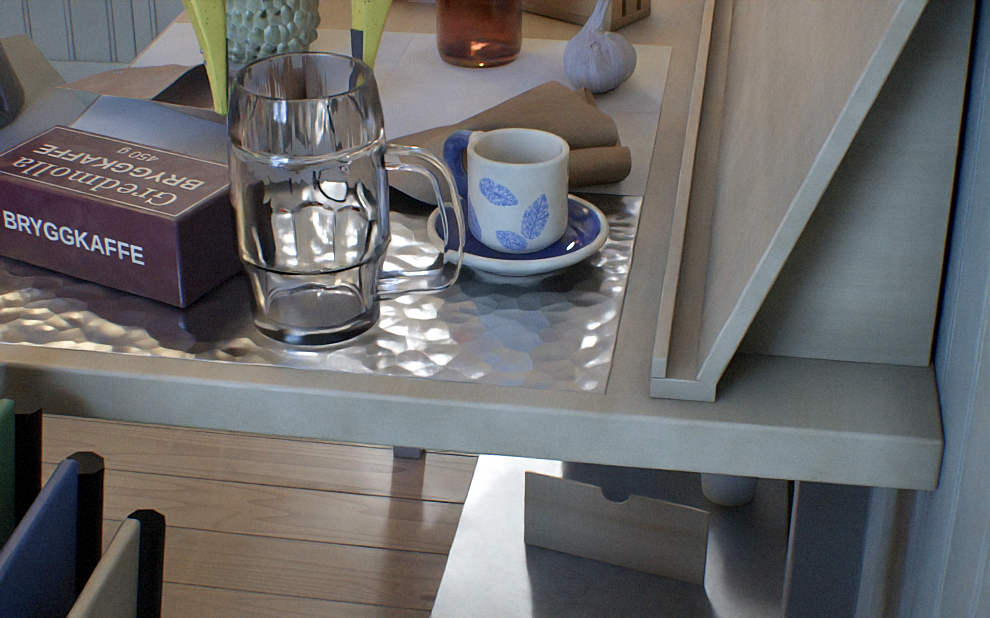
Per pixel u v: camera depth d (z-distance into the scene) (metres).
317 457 2.401
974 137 0.818
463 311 0.967
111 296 0.985
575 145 1.124
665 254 1.031
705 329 0.903
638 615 1.766
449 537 2.230
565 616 1.766
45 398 0.924
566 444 0.881
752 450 0.864
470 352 0.925
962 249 0.836
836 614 0.940
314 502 2.303
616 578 1.823
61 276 1.008
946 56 0.826
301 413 0.900
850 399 0.880
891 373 0.903
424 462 2.389
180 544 2.216
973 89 0.832
